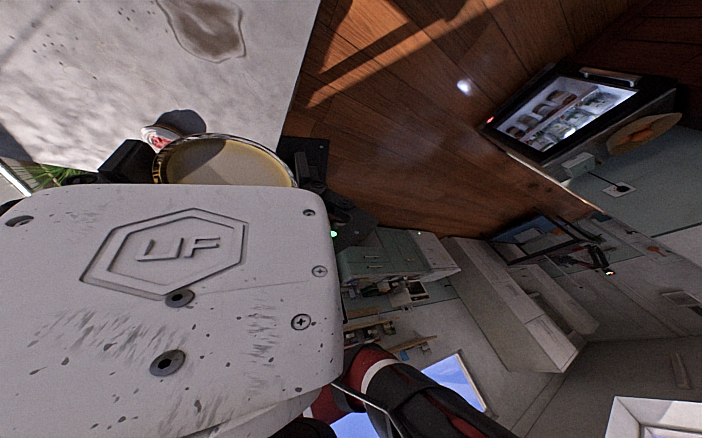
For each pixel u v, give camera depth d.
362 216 0.118
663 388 1.959
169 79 0.331
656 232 0.940
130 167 0.096
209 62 0.323
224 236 0.067
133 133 0.392
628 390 2.057
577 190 1.183
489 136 1.208
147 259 0.055
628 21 0.861
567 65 0.941
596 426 1.678
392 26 0.793
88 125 0.364
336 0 0.700
